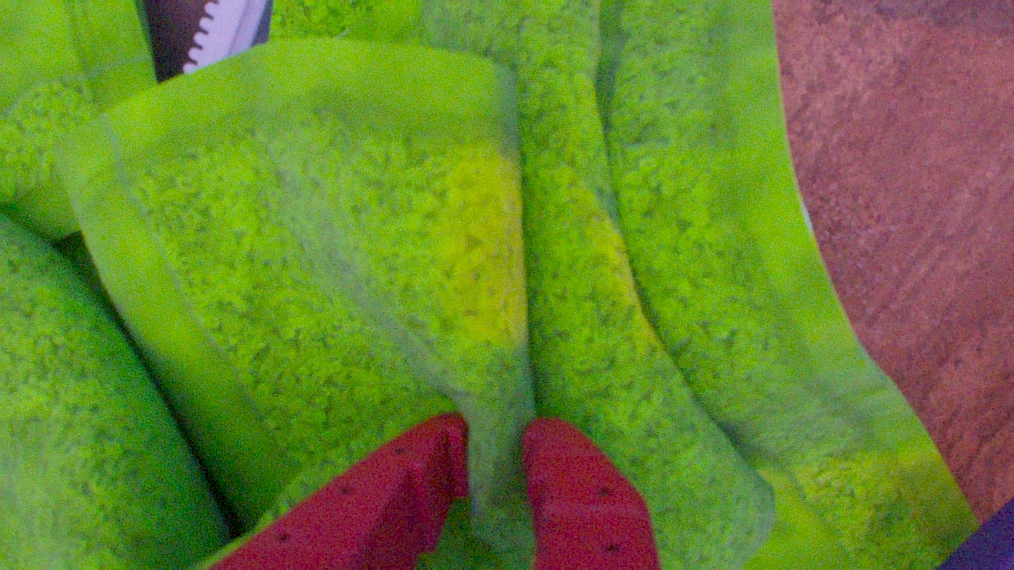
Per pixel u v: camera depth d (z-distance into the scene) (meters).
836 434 0.169
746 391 0.143
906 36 0.197
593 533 0.090
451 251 0.106
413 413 0.127
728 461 0.135
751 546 0.142
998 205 0.206
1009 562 0.140
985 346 0.211
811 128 0.198
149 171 0.129
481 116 0.105
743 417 0.151
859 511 0.186
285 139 0.117
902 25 0.197
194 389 0.139
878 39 0.196
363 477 0.103
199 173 0.128
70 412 0.118
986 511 0.217
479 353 0.108
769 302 0.130
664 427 0.128
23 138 0.164
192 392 0.140
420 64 0.103
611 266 0.125
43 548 0.108
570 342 0.128
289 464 0.142
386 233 0.107
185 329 0.136
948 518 0.185
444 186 0.105
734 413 0.149
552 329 0.130
